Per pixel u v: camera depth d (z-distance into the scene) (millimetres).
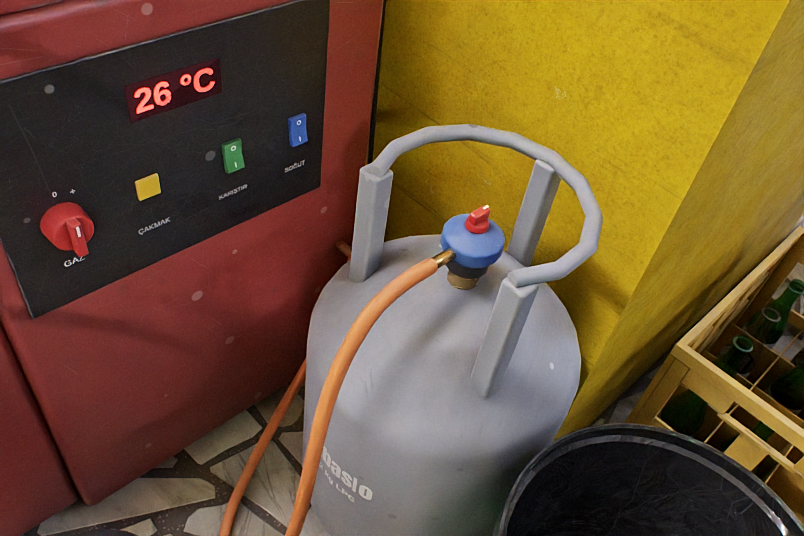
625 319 834
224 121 671
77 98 552
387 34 876
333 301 736
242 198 754
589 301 826
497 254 646
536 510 768
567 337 739
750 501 690
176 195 685
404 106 913
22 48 504
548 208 717
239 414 1089
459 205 920
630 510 796
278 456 1048
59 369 722
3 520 837
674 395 1123
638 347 1032
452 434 656
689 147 647
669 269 839
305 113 743
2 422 739
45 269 629
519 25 725
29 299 636
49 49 517
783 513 667
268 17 634
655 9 613
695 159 648
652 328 1017
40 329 672
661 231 710
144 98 594
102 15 530
